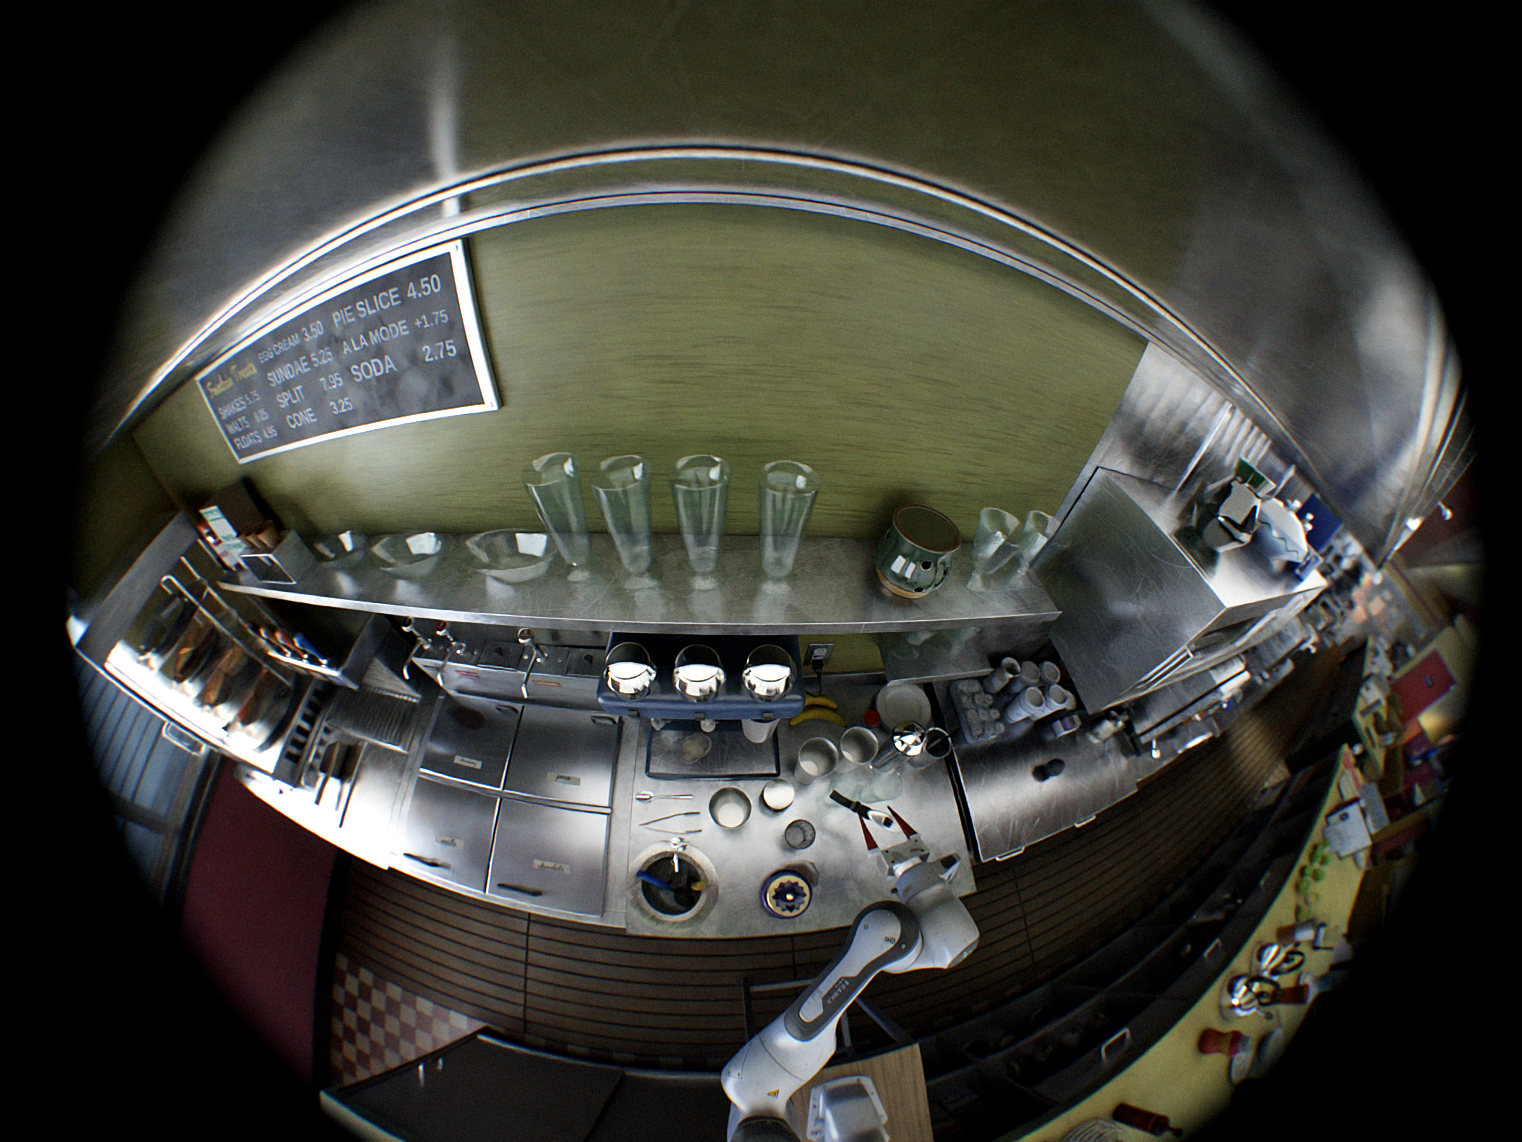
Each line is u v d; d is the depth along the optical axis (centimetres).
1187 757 162.1
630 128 10.4
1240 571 38.8
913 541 49.7
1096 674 55.3
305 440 33.9
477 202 15.3
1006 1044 56.3
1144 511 46.1
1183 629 37.8
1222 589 33.4
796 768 84.8
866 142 11.5
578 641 84.7
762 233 31.4
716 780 86.8
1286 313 5.4
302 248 8.1
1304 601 61.2
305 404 29.9
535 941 90.8
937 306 37.7
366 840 49.1
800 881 62.6
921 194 16.7
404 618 74.8
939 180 14.6
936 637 82.2
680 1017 79.6
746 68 5.9
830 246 32.7
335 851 73.3
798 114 9.4
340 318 24.2
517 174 12.7
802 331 40.1
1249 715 179.5
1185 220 5.8
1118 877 114.5
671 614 50.2
